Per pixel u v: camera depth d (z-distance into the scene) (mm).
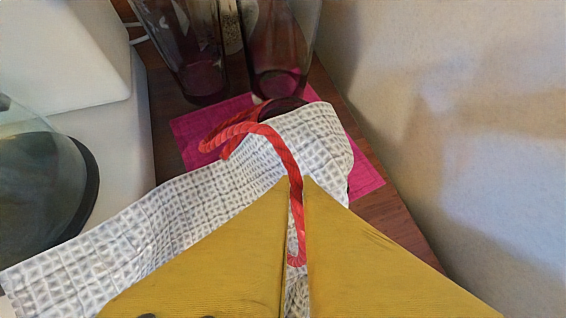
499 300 186
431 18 177
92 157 193
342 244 63
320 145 164
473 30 152
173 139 258
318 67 320
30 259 141
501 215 166
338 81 339
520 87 136
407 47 206
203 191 222
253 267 54
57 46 167
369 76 268
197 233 209
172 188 204
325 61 362
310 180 120
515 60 135
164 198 195
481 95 158
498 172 161
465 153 180
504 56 140
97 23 191
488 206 174
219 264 55
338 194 161
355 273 51
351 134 269
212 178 225
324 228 71
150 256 178
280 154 126
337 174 159
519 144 144
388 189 238
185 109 279
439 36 175
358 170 246
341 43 305
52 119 213
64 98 201
